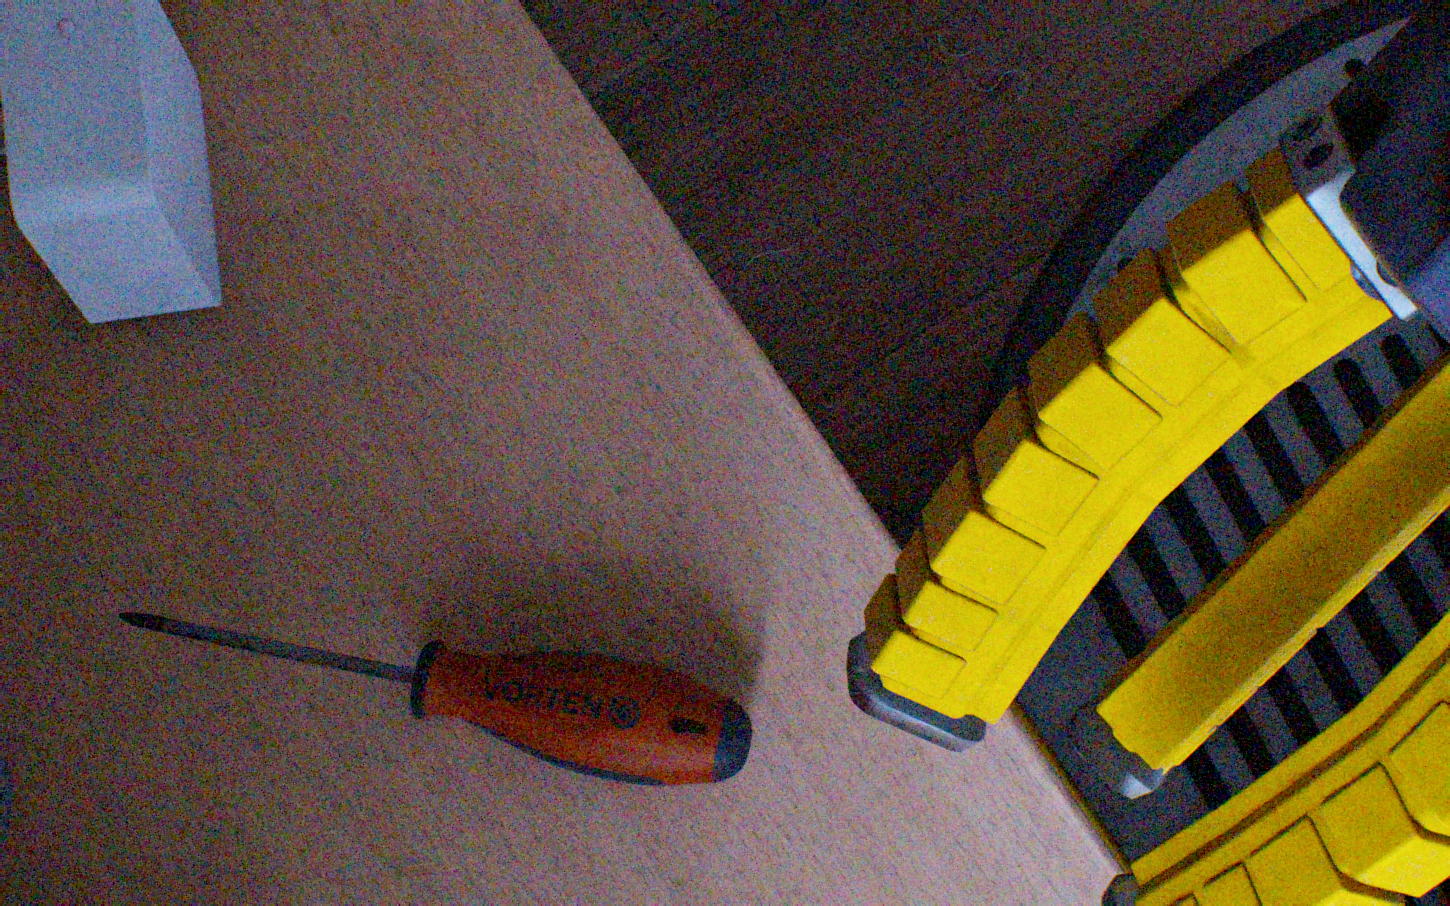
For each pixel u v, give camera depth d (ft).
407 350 2.822
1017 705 3.067
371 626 2.765
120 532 2.793
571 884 2.707
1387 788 1.669
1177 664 1.870
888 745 2.725
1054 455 1.697
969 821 2.708
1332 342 1.678
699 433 2.795
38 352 2.833
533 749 2.677
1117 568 4.871
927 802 2.713
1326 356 1.681
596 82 5.955
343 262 2.843
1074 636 4.849
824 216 5.878
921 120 5.915
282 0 2.903
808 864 2.704
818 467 2.784
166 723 2.752
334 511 2.790
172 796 2.737
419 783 2.732
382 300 2.833
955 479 1.748
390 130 2.870
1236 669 1.862
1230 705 1.882
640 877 2.706
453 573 2.773
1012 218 5.864
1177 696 1.870
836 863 2.703
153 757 2.745
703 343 2.814
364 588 2.773
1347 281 1.659
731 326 2.816
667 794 2.722
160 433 2.812
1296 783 1.707
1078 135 5.897
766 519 2.775
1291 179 1.649
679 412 2.800
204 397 2.818
